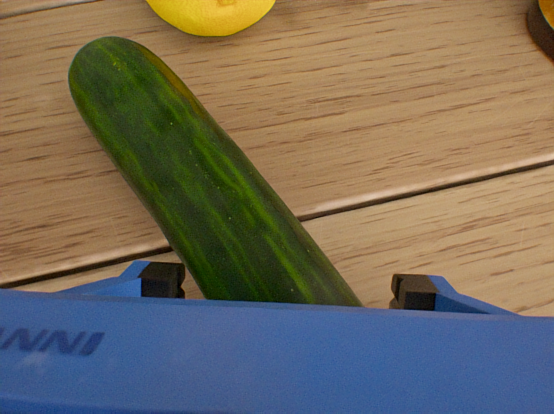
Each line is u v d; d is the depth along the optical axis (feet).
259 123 0.653
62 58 0.666
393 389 0.234
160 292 0.436
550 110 0.714
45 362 0.238
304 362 0.252
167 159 0.490
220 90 0.669
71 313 0.291
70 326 0.276
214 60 0.690
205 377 0.235
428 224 0.614
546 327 0.306
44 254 0.549
